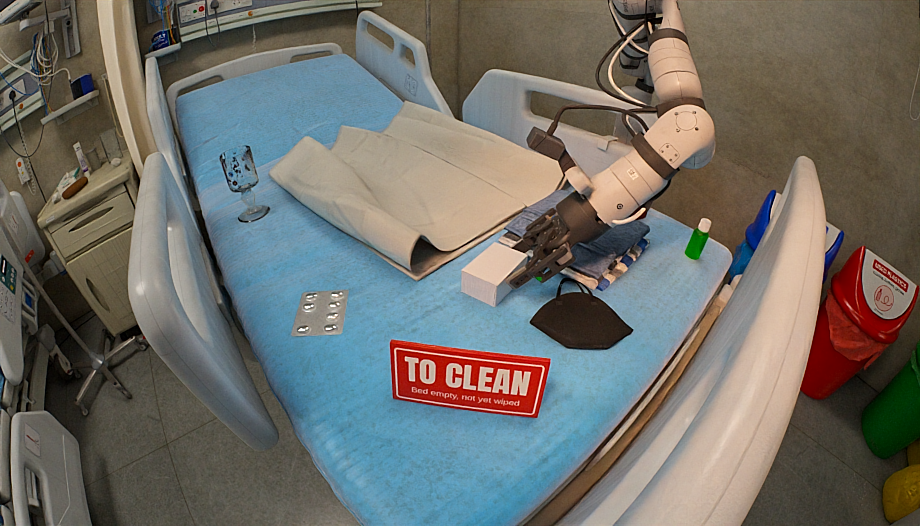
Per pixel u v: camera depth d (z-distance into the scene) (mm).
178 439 951
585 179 424
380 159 911
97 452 805
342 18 1646
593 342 473
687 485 98
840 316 873
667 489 102
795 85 930
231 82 1210
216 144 1006
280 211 765
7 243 609
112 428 909
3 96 509
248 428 369
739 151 1279
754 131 1179
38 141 817
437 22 2032
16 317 588
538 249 497
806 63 840
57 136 898
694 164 420
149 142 1081
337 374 441
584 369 449
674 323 508
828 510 642
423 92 1316
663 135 395
